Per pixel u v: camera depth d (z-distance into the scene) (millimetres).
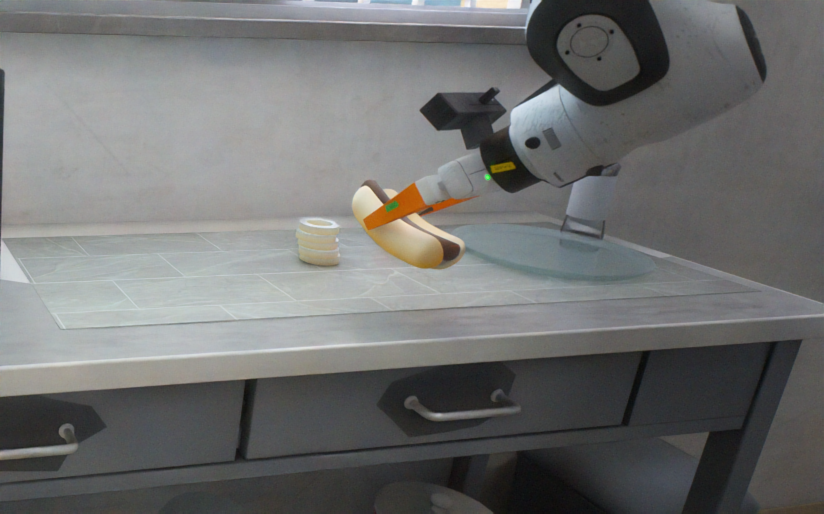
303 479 1467
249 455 851
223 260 1046
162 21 1109
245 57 1187
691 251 1490
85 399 787
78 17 1083
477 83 1283
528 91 1308
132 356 756
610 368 921
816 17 1382
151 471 833
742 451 1007
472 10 1294
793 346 966
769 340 919
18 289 921
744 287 1009
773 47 1382
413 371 862
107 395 791
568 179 757
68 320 833
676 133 693
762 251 1527
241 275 990
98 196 1208
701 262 1504
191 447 832
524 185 788
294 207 1285
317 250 1033
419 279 998
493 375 888
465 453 916
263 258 1060
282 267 1026
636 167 1402
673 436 1637
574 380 915
